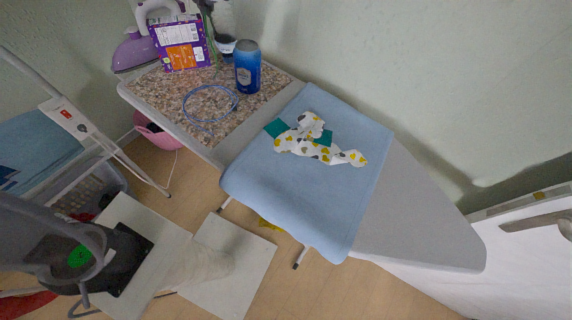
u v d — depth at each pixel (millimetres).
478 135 451
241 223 1192
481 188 548
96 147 1038
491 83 360
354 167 445
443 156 556
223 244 1105
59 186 869
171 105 437
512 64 317
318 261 1166
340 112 522
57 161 609
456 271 376
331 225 368
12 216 115
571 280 454
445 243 397
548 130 349
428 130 528
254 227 1195
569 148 348
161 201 1161
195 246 455
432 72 418
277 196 375
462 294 897
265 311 995
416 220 411
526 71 312
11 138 603
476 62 352
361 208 399
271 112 481
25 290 629
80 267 163
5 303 775
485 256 399
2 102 671
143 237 282
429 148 566
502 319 855
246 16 576
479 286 736
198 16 413
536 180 429
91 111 971
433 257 377
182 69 494
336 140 473
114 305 236
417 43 393
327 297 1079
